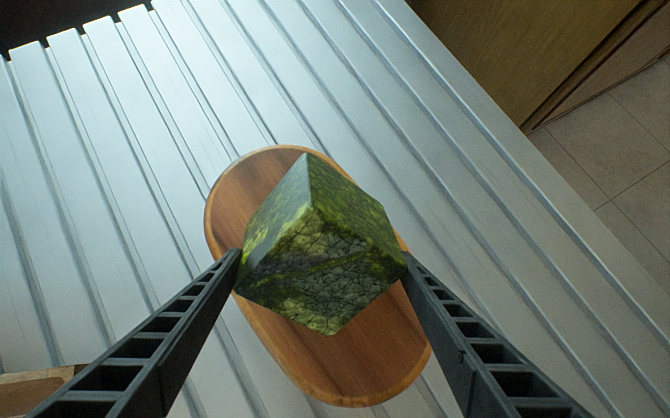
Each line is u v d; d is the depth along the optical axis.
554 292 0.326
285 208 0.154
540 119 1.011
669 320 0.321
